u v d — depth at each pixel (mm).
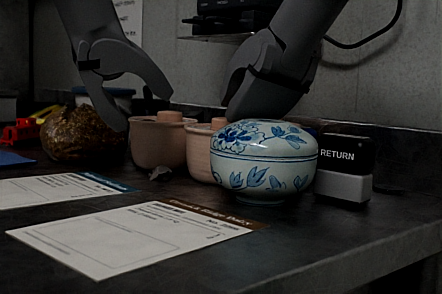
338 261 433
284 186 555
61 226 477
